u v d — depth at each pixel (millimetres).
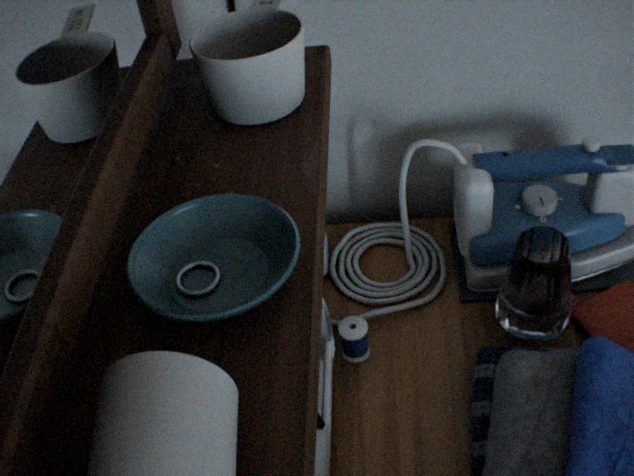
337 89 759
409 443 635
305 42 721
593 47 704
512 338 706
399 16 695
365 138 803
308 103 445
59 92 299
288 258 324
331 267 799
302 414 281
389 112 777
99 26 345
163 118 454
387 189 853
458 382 677
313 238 355
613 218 710
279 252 335
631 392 564
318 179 388
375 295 763
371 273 797
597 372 560
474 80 743
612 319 688
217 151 419
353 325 694
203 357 308
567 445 543
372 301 758
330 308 767
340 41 718
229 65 398
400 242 817
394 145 808
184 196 392
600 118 766
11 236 253
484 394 626
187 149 424
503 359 611
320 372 654
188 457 220
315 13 697
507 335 710
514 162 686
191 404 235
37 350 255
